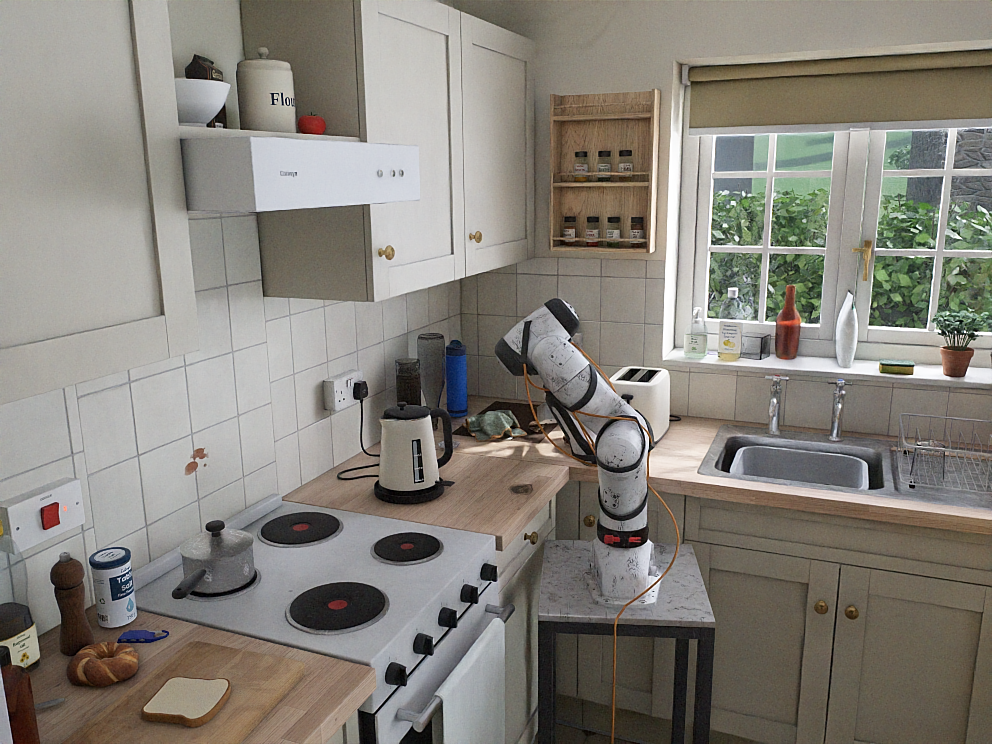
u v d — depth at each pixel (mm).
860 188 2641
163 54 1272
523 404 2985
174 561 1755
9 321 1080
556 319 1956
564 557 2101
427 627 1604
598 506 2385
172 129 1301
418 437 2084
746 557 2248
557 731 2634
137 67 1233
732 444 2601
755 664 2313
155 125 1269
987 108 2421
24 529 1419
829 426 2645
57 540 1527
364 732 1469
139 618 1565
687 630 1806
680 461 2377
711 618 1805
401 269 2006
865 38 2383
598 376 1901
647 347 2819
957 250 2604
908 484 2188
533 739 2582
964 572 2043
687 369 2783
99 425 1594
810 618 2216
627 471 1808
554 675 2262
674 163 2737
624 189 2736
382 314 2546
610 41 2657
